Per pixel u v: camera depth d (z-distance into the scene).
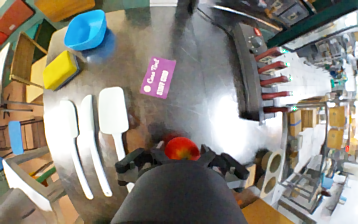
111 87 0.203
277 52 0.190
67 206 0.858
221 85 0.284
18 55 0.201
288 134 1.265
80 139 0.187
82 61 0.187
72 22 0.139
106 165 0.198
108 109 0.190
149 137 0.217
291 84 1.647
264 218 0.221
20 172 0.143
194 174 0.054
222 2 0.297
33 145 0.782
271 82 0.221
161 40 0.222
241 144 0.297
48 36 0.646
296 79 1.712
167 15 0.224
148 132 0.217
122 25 0.203
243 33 0.246
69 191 0.171
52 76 0.144
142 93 0.215
